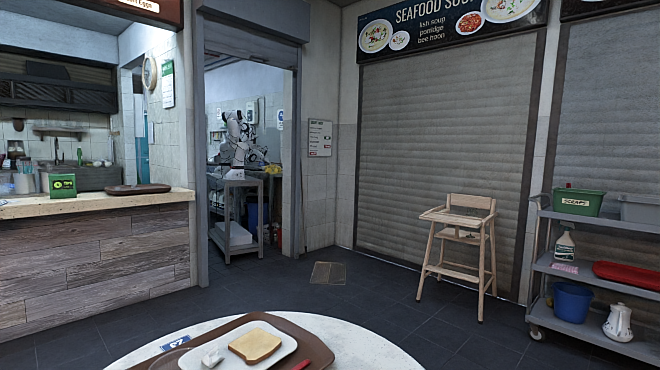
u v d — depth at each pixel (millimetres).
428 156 3002
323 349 728
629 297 2081
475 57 2646
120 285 2304
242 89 5234
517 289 2542
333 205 3881
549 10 2279
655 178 1959
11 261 1878
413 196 3148
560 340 2071
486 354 1906
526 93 2410
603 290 2172
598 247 2173
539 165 2387
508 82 2487
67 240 2057
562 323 1998
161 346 744
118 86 3869
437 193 2965
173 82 2640
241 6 2538
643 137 1983
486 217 2411
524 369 1784
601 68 2099
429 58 2929
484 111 2626
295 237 3371
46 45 3300
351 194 3721
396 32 3079
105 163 3868
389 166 3316
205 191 2603
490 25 2492
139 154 5940
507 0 2398
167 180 2900
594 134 2151
